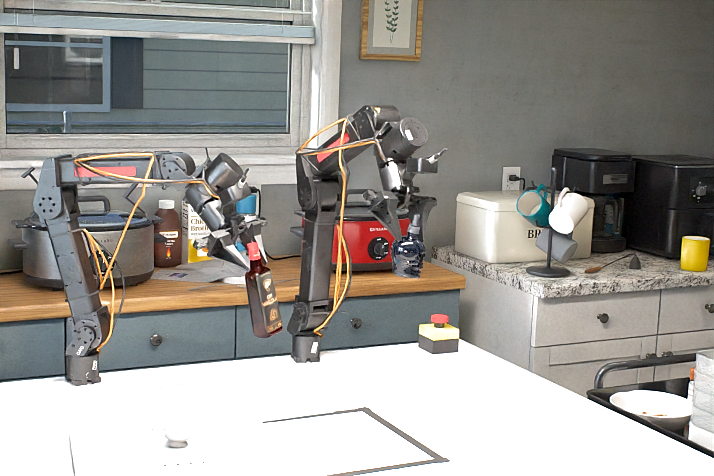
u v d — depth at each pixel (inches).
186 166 83.06
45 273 112.76
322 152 85.46
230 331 118.20
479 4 144.76
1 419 78.68
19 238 116.10
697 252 136.45
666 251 143.68
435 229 147.58
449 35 143.58
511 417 83.17
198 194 83.21
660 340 136.08
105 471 67.50
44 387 86.18
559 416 83.81
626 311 132.93
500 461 74.14
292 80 138.55
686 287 136.49
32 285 116.05
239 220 83.40
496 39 146.78
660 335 135.96
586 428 81.34
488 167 149.59
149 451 70.46
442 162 146.32
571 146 155.02
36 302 108.73
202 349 117.15
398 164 83.56
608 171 144.91
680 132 163.20
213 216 82.52
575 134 154.97
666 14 158.42
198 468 68.35
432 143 145.17
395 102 141.78
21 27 120.69
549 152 153.55
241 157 133.00
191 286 118.35
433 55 143.05
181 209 131.70
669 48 159.68
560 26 150.85
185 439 71.05
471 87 146.33
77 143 128.22
